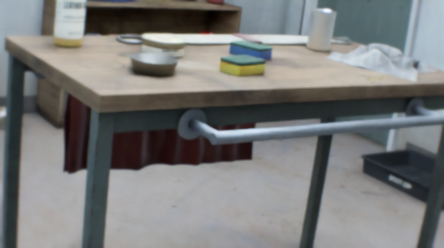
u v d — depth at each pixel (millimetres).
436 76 2021
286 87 1648
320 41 2144
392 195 3508
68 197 3010
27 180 3125
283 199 3292
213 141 1474
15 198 1926
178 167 3524
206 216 3007
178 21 4389
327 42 2152
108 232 2745
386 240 2986
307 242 2600
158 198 3125
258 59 1747
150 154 2280
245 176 3519
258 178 3514
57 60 1629
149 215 2944
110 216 2886
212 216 3014
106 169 1473
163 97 1474
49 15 3839
